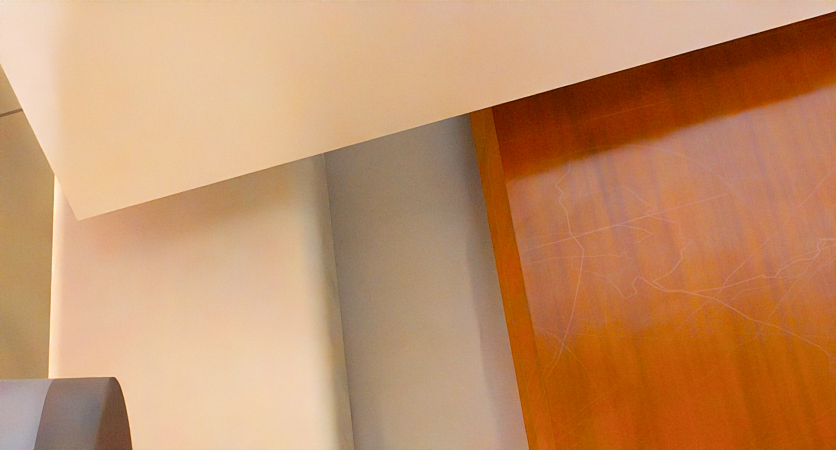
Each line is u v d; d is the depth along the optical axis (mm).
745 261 424
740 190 437
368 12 443
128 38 442
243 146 460
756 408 398
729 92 458
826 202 429
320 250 469
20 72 445
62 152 458
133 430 442
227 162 463
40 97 449
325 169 503
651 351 414
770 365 404
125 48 444
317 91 454
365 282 482
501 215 456
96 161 460
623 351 416
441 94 457
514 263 443
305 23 444
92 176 462
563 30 450
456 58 452
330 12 443
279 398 438
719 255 426
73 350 463
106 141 457
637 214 440
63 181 462
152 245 479
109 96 450
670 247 431
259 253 469
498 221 458
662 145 452
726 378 405
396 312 473
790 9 451
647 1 447
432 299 473
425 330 467
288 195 479
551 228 444
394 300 476
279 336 450
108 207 467
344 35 446
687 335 415
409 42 448
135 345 459
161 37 443
